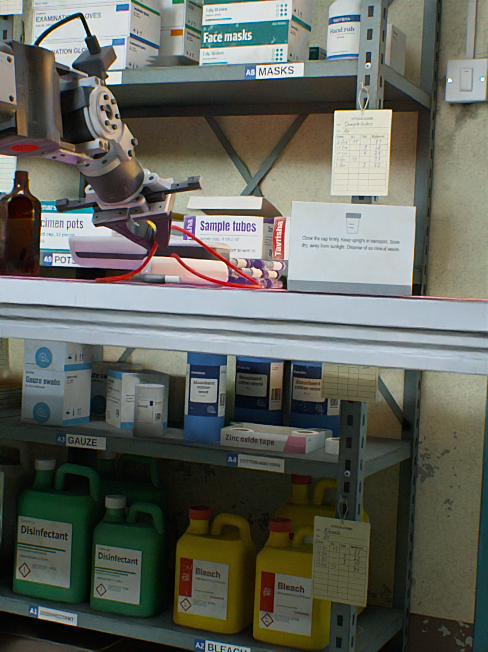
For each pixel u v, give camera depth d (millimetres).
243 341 977
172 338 1005
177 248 1378
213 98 2387
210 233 2091
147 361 2575
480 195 2242
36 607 2223
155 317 1012
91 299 1031
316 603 2006
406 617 2285
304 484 2269
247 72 2011
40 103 993
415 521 2308
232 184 2477
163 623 2133
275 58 2013
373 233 994
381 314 906
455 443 2270
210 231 2091
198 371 2123
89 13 2182
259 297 955
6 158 2215
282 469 1992
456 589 2273
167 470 2557
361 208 994
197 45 2385
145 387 2155
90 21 2181
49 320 1074
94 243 1432
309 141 2397
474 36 2231
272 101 2390
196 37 2379
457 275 2264
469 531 2260
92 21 2179
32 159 2705
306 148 2400
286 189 2421
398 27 2310
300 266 998
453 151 2264
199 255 1367
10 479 2541
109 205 1144
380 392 2322
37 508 2250
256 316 956
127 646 2406
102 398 2452
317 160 2390
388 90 2194
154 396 2158
